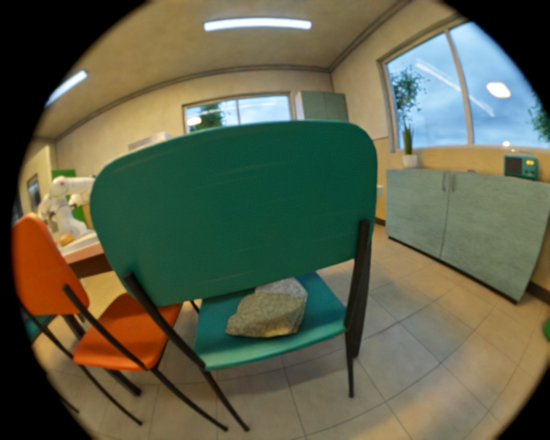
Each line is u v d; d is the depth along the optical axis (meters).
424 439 0.281
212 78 1.954
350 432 0.394
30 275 0.106
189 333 0.928
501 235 0.679
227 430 0.420
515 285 0.586
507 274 0.648
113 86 1.170
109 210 0.136
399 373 0.571
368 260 0.512
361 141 0.196
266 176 0.184
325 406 0.511
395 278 1.223
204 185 0.167
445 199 1.076
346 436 0.383
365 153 0.205
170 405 0.482
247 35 1.275
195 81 1.894
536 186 0.392
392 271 1.315
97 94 1.094
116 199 0.135
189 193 0.165
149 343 0.344
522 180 0.471
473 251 0.908
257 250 0.222
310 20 1.108
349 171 0.211
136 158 0.128
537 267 0.539
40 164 0.741
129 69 1.060
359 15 0.955
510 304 0.622
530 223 0.471
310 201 0.214
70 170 1.496
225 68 1.910
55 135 1.090
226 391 0.591
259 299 0.440
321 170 0.199
